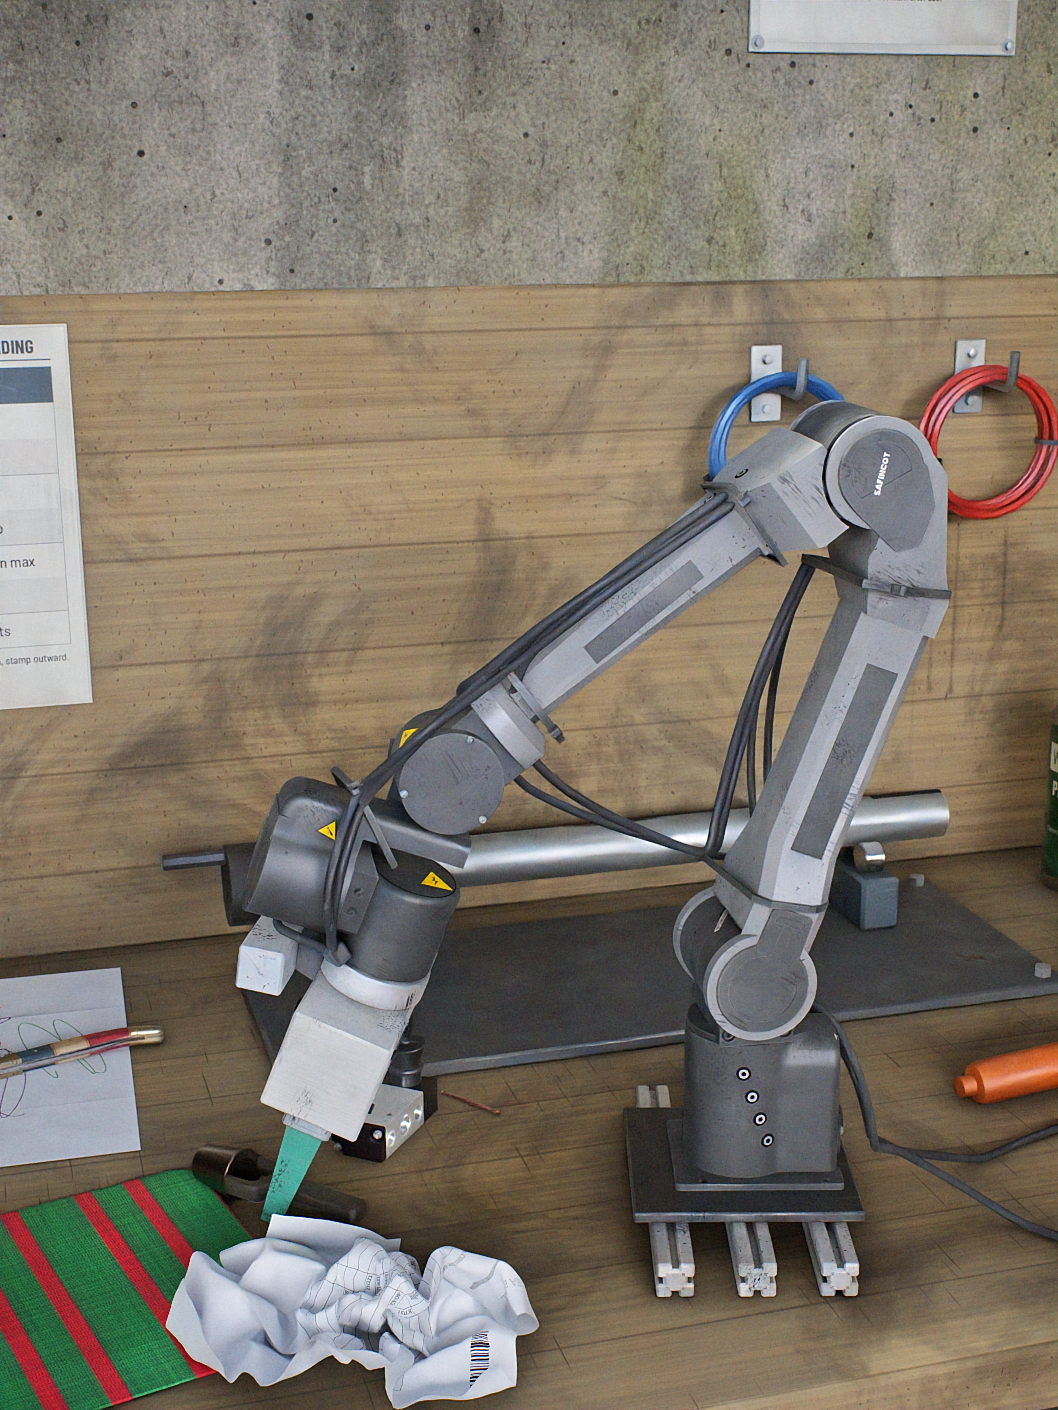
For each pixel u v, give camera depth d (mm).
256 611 1462
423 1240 1079
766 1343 981
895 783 1656
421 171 1451
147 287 1417
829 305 1529
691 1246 1035
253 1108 1236
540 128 1468
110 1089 1261
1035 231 1604
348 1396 940
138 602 1436
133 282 1414
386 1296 953
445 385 1459
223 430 1421
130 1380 949
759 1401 937
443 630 1508
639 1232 1086
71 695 1437
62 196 1385
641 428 1511
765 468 995
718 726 1596
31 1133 1202
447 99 1443
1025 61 1564
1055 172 1596
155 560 1431
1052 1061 1235
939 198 1573
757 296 1511
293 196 1430
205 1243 1073
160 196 1404
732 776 1099
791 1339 984
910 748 1652
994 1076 1223
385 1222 1098
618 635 1000
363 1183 1142
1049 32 1563
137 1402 936
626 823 1071
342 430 1446
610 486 1516
